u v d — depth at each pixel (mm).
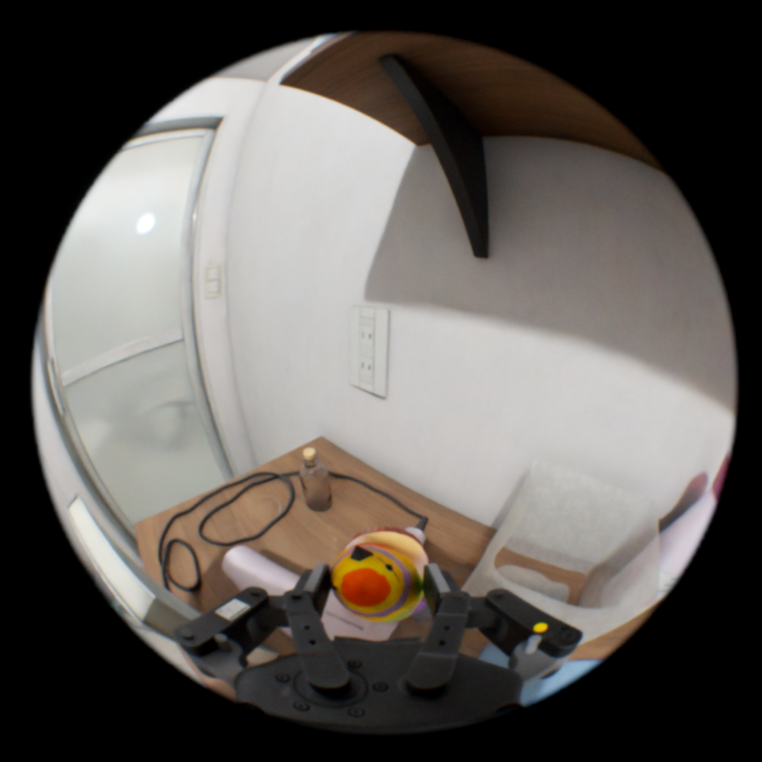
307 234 374
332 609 135
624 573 106
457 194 158
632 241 105
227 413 875
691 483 78
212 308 718
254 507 307
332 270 359
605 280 142
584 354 178
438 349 286
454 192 158
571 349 187
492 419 264
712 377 59
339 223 322
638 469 146
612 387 163
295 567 227
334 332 394
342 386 419
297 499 337
